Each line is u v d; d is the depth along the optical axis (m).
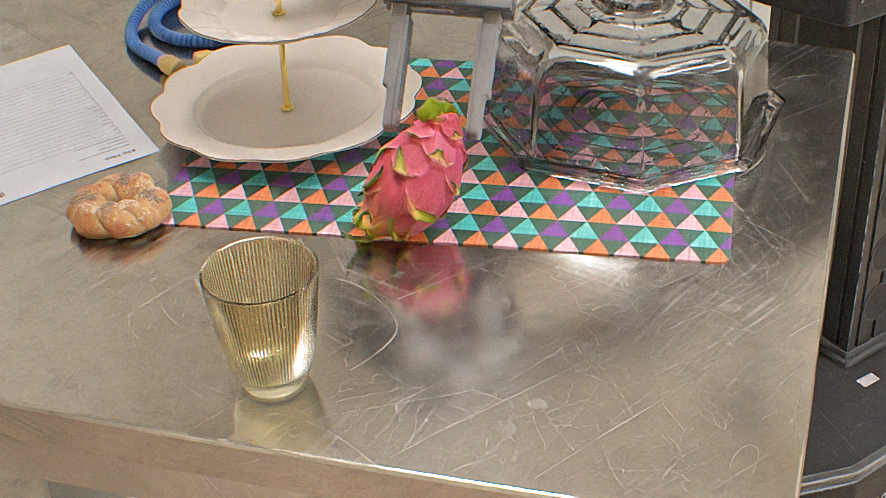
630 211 1.241
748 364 1.080
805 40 1.964
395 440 0.991
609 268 1.172
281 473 0.986
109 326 1.077
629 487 0.965
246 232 1.191
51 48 1.471
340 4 1.297
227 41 1.204
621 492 0.961
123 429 0.989
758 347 1.097
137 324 1.081
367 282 1.140
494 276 1.155
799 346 1.101
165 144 1.306
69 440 1.007
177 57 1.455
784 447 1.006
